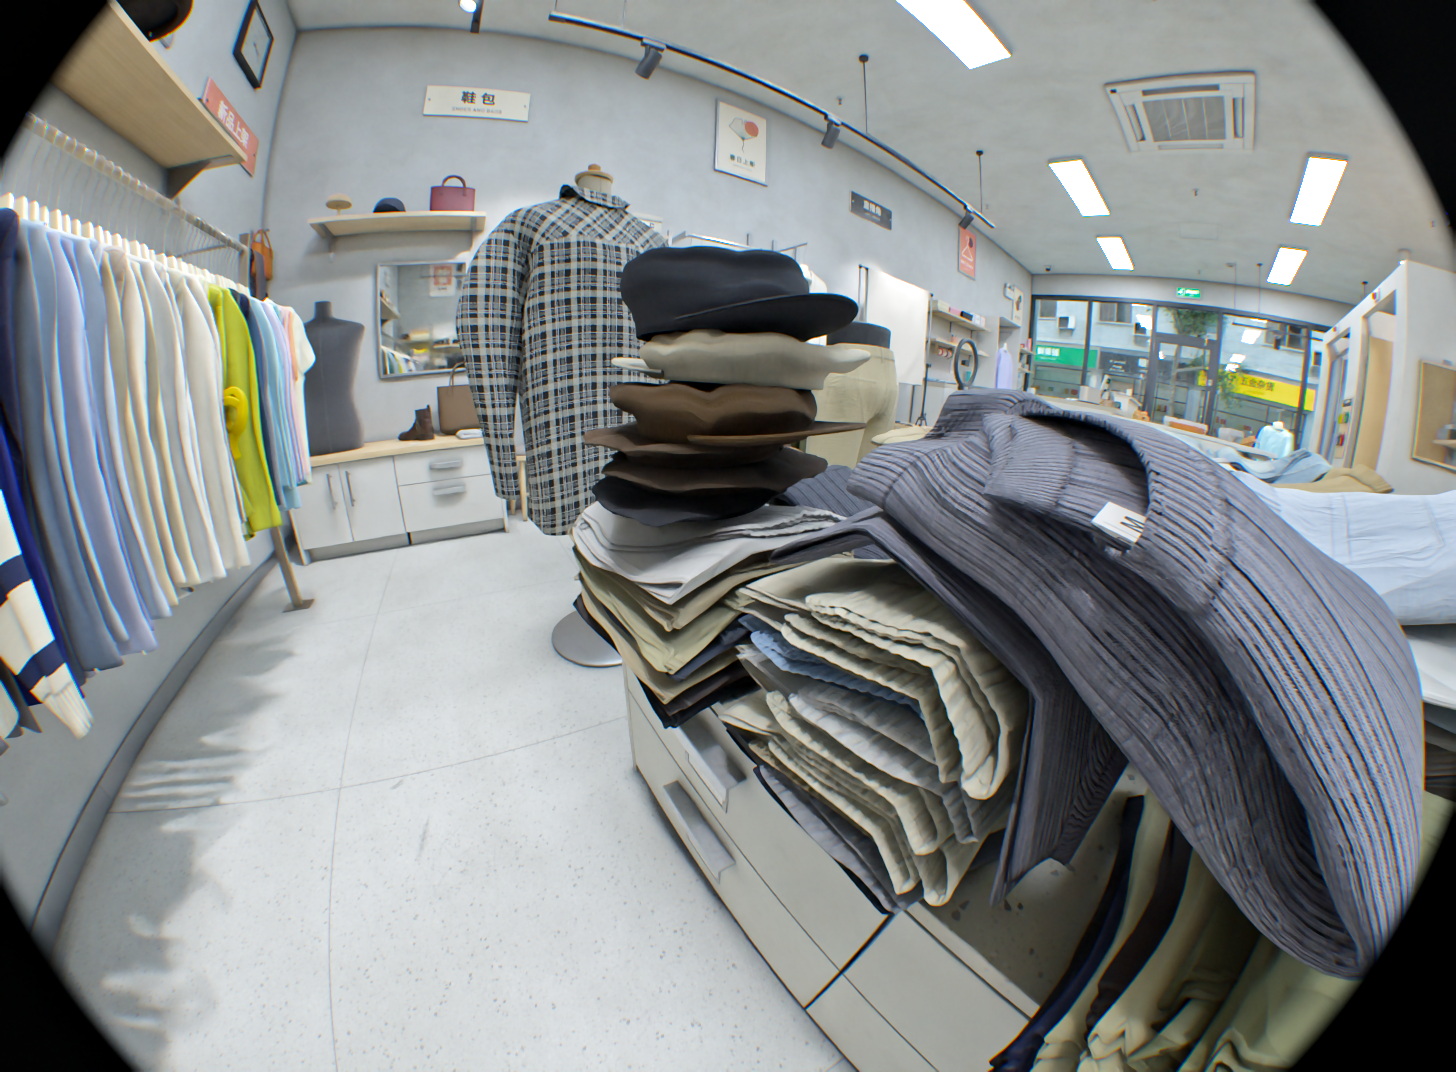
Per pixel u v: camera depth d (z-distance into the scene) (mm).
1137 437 100
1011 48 1242
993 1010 143
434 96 1400
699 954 452
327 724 761
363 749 725
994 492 130
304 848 464
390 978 321
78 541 206
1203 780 67
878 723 218
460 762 758
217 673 790
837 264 3146
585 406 917
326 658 987
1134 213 2421
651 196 2253
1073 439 135
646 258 363
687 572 348
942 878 180
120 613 273
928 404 3992
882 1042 229
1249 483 219
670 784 568
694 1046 319
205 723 618
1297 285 1791
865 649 213
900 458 223
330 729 750
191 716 615
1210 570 70
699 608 366
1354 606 52
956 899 203
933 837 180
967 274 4131
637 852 621
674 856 618
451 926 432
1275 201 1112
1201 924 68
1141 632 93
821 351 351
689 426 363
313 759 656
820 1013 320
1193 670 78
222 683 763
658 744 622
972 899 200
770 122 2431
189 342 447
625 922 495
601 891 542
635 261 375
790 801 278
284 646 991
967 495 155
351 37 988
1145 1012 54
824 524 404
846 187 2949
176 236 625
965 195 3288
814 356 351
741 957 448
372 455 1592
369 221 1410
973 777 145
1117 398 3013
